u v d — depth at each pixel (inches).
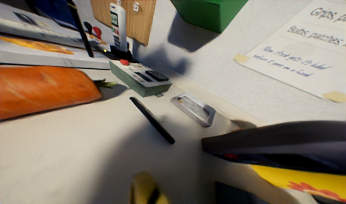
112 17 8.09
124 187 2.47
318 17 4.45
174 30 9.14
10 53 4.98
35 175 2.06
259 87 7.35
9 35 6.08
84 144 2.89
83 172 2.39
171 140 4.03
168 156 3.68
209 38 7.69
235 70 7.75
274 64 6.15
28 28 7.97
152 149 3.65
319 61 5.06
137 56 15.14
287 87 6.39
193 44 8.73
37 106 2.52
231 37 6.82
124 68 6.34
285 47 5.51
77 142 2.86
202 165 3.96
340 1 3.99
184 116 6.65
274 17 5.24
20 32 6.83
